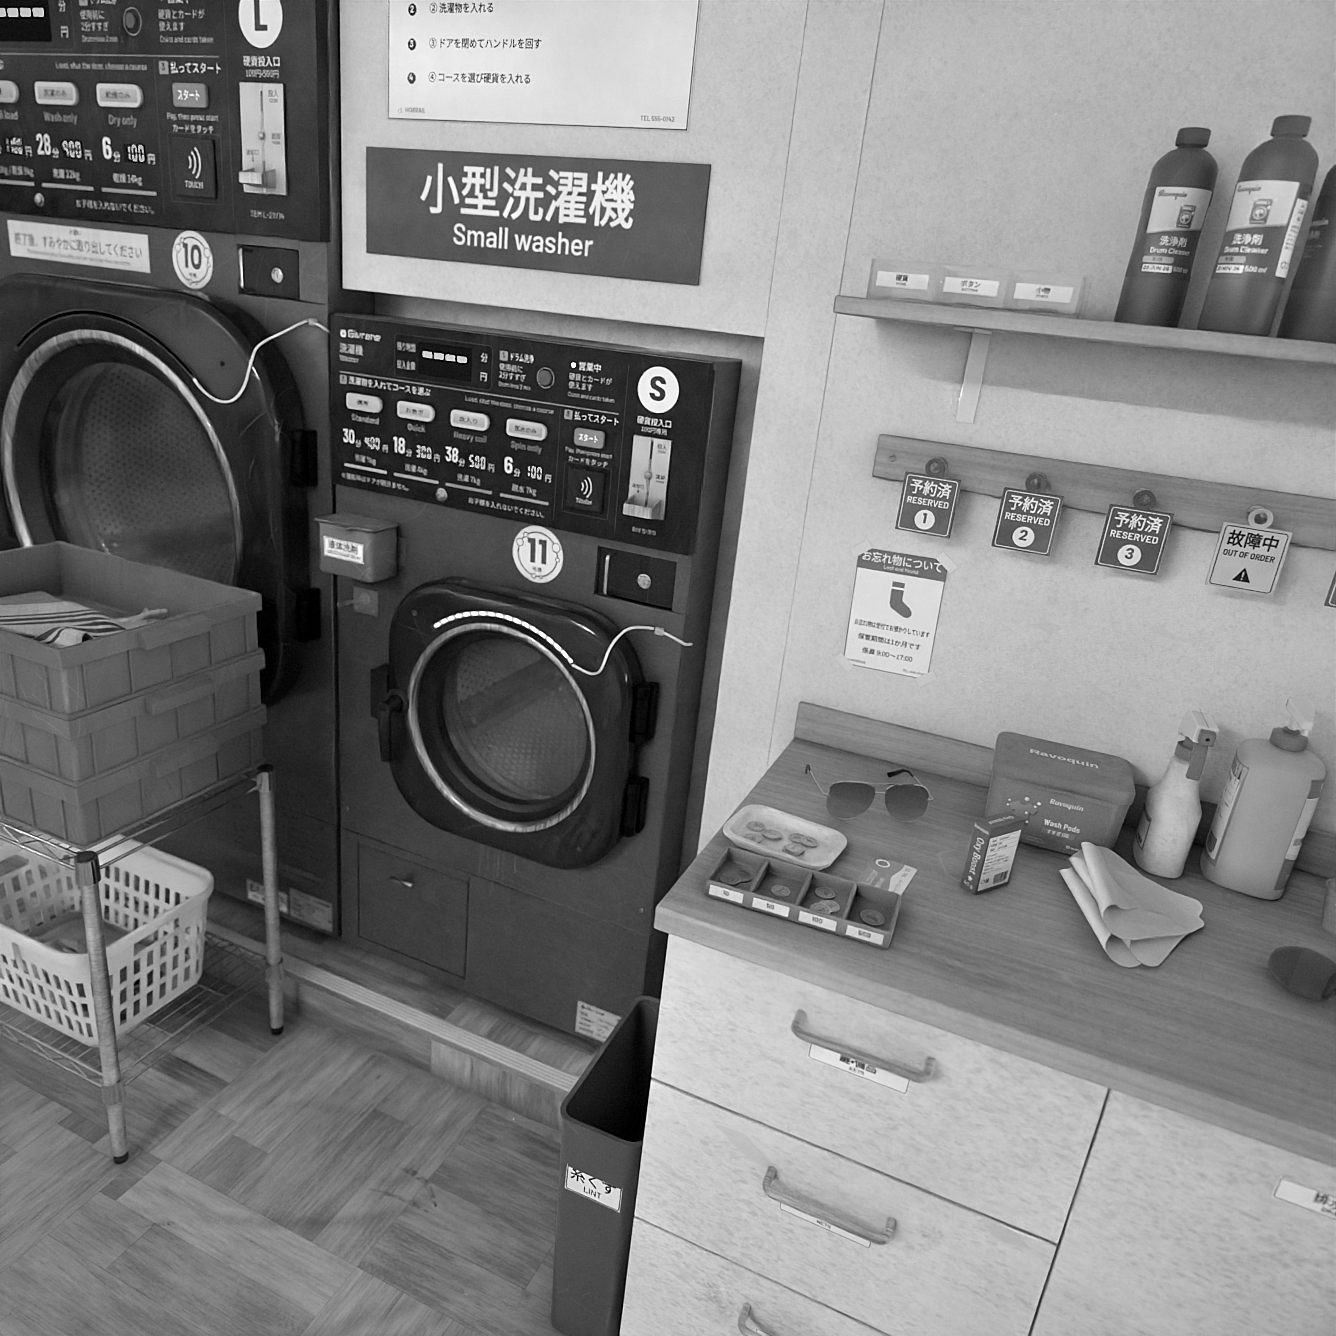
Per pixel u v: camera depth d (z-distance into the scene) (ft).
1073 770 4.123
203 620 5.100
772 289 4.537
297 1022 6.626
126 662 4.798
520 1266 5.134
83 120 5.710
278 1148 5.667
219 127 5.346
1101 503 4.185
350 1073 6.252
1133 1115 3.067
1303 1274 2.989
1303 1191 2.916
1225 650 4.195
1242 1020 3.234
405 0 4.855
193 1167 5.492
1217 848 4.028
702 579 5.184
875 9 4.056
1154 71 3.739
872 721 4.849
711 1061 3.687
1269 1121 2.831
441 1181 5.570
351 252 5.390
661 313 4.781
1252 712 4.219
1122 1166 3.131
